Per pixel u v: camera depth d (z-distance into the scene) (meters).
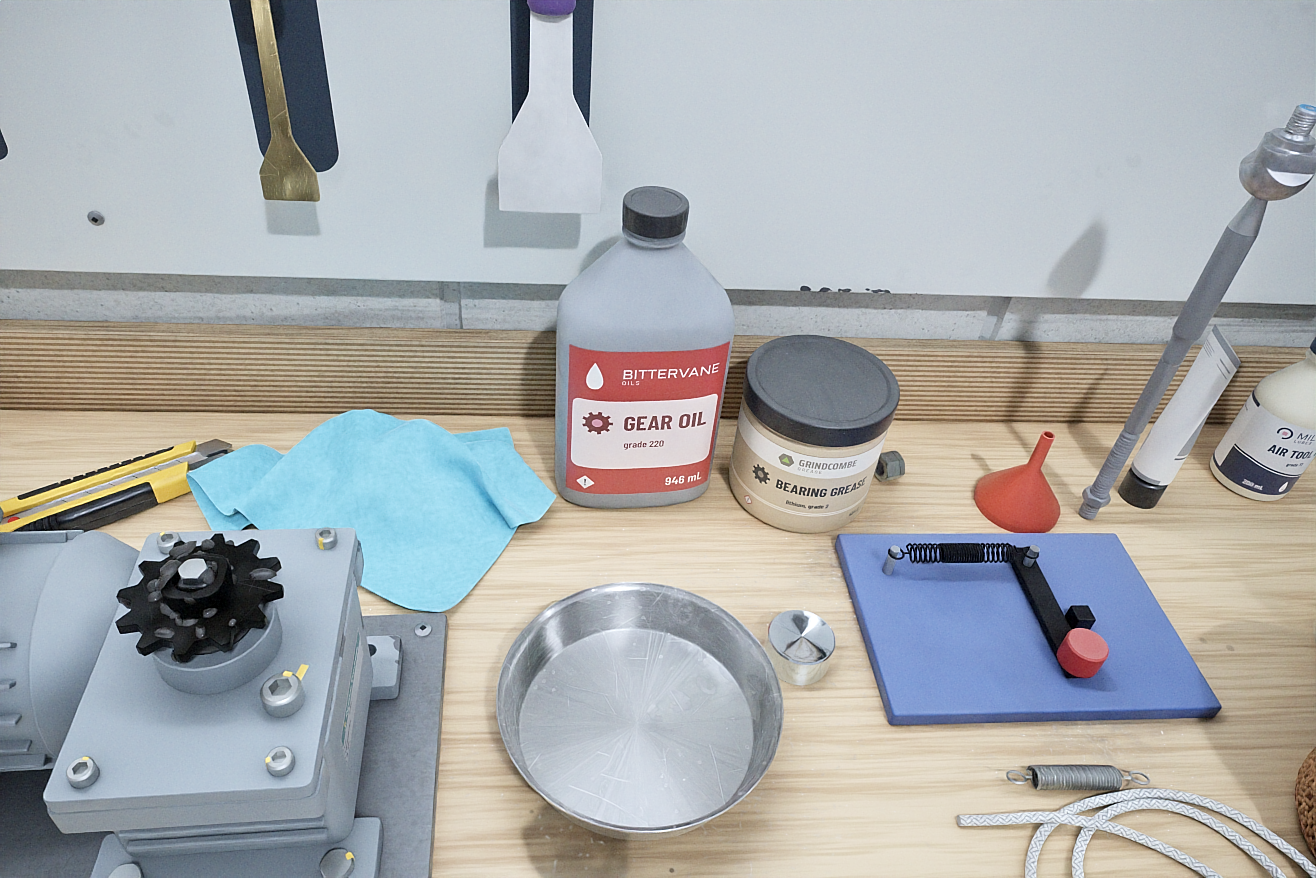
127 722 0.372
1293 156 0.484
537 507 0.622
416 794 0.465
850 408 0.592
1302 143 0.482
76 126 0.538
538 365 0.680
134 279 0.632
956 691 0.537
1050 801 0.502
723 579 0.603
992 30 0.541
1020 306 0.700
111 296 0.639
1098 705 0.537
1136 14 0.541
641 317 0.543
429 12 0.512
